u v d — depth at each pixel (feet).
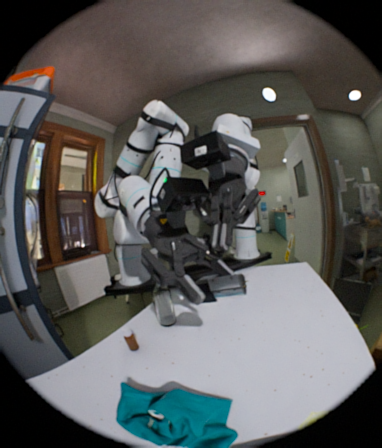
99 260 5.683
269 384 0.358
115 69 2.945
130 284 1.764
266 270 2.094
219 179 0.842
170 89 4.978
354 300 1.869
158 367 0.624
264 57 2.776
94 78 2.929
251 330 0.932
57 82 1.943
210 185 0.903
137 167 1.548
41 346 0.562
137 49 2.310
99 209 1.624
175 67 3.645
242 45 2.384
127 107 5.586
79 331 2.960
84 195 5.823
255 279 1.880
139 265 1.914
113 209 1.649
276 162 17.176
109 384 0.362
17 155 0.747
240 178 0.795
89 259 5.164
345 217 3.369
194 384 0.478
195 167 0.737
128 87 4.222
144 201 0.865
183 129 1.539
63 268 3.892
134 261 1.861
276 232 18.263
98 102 4.452
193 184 0.662
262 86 3.826
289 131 5.913
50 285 3.361
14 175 0.766
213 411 0.215
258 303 1.305
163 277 0.533
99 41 1.255
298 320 0.848
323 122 5.152
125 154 1.420
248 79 3.988
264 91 3.681
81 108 4.290
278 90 3.596
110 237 6.934
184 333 1.020
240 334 0.916
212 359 0.695
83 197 5.767
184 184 0.625
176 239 0.728
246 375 0.491
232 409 0.240
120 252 1.814
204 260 0.767
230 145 0.830
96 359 0.559
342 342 0.346
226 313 1.252
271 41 1.799
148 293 6.533
